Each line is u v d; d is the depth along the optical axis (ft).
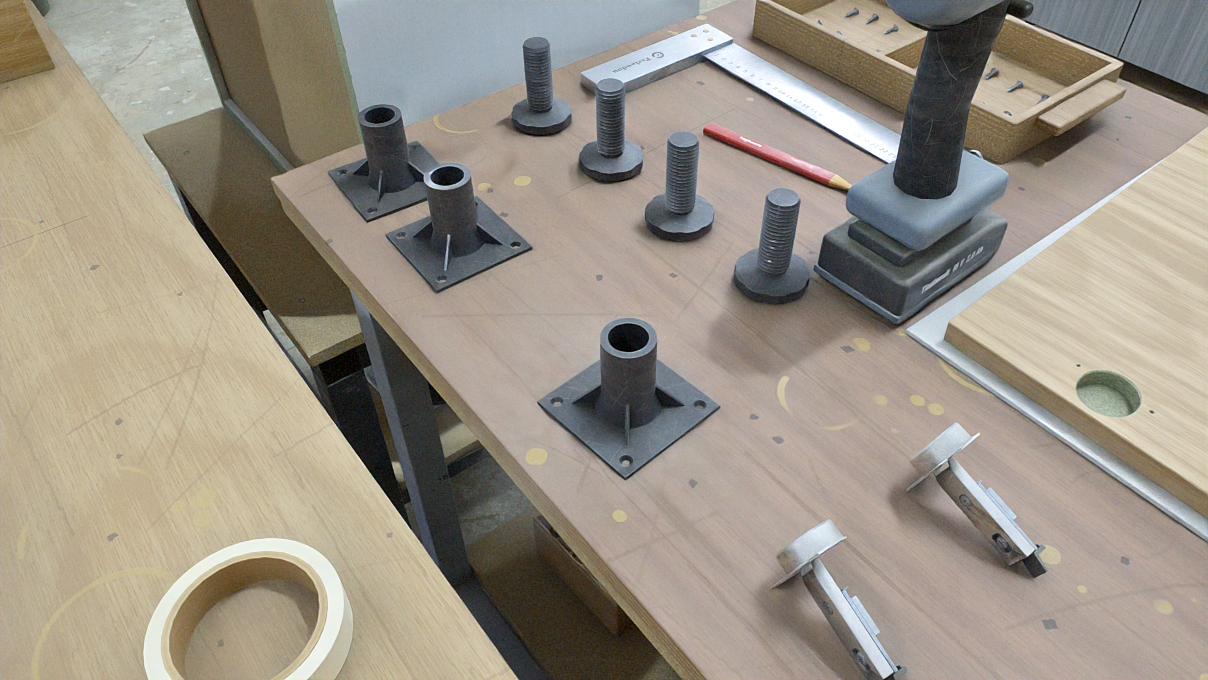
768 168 2.487
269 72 3.759
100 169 2.649
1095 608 1.547
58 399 2.012
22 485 1.846
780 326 2.047
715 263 2.206
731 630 1.529
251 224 3.955
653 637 1.614
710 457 1.788
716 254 2.230
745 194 2.404
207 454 1.896
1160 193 2.155
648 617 1.567
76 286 2.282
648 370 1.748
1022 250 2.223
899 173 1.950
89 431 1.945
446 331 2.052
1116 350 1.856
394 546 1.731
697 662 1.490
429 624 1.616
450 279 2.164
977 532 1.657
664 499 1.719
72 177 2.623
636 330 1.779
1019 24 2.788
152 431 1.942
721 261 2.211
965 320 1.946
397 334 2.113
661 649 1.607
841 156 2.523
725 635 1.523
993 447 1.795
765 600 1.567
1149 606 1.548
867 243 2.019
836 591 1.463
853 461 1.776
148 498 1.819
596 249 2.251
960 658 1.488
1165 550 1.625
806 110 2.669
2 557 1.727
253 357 2.095
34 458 1.895
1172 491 1.688
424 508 3.410
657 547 1.645
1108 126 2.610
